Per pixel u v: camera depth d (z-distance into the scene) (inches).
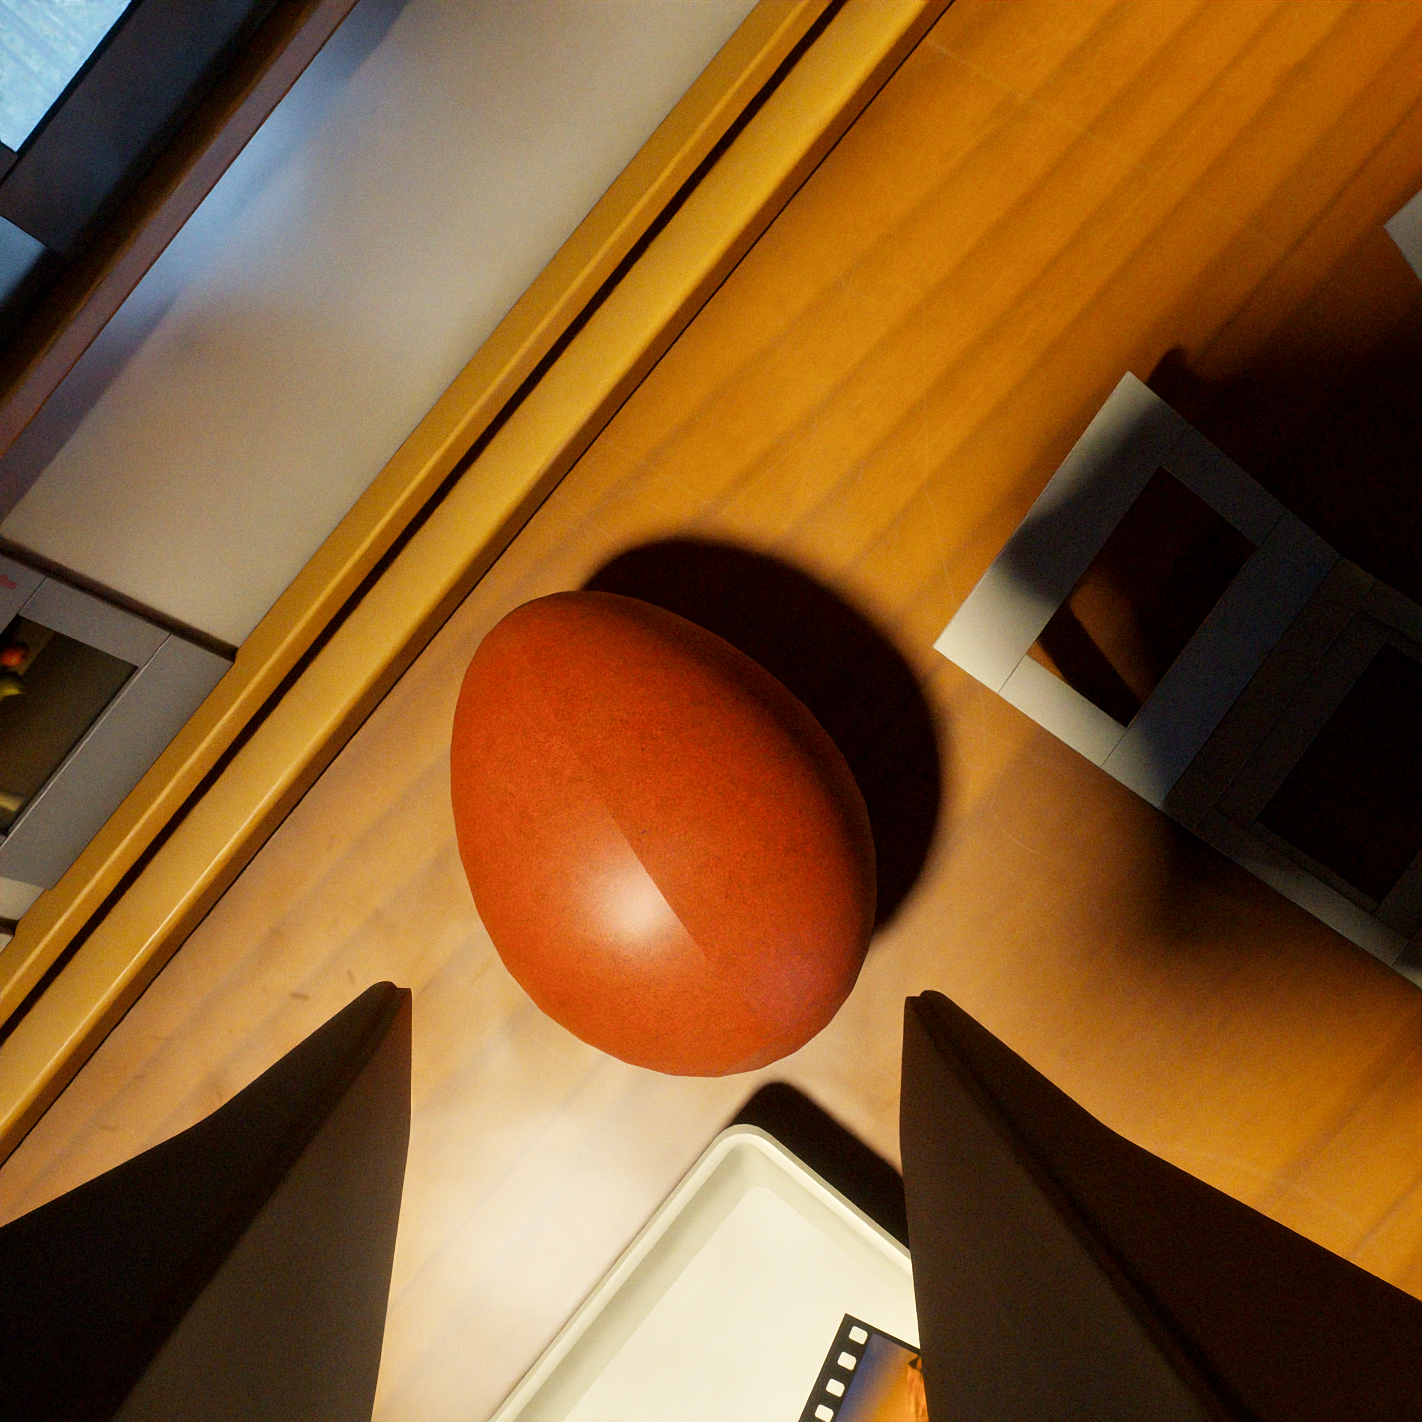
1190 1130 9.61
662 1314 9.97
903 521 10.02
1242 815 9.60
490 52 8.60
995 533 9.92
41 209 7.51
